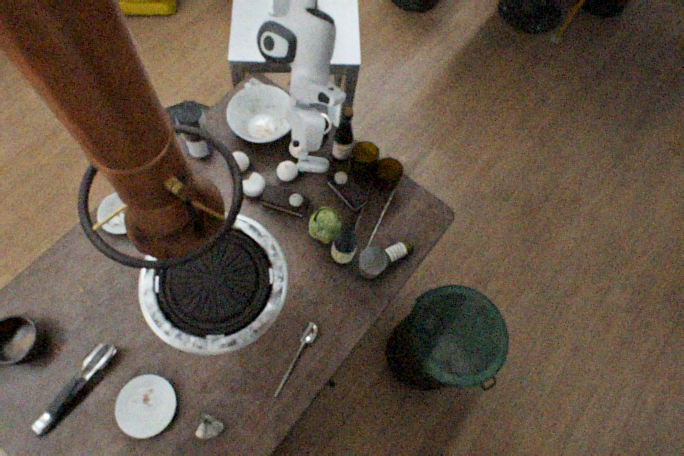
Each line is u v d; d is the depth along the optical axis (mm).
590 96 2354
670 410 1778
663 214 2109
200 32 2384
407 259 1186
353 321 1118
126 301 1108
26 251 1888
